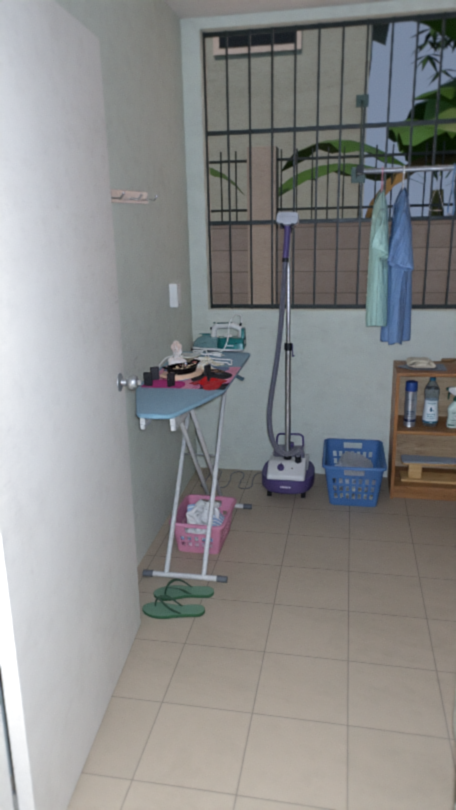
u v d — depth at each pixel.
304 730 2.003
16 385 1.404
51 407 1.599
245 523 3.325
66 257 1.690
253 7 3.208
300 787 1.810
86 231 1.842
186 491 3.724
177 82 3.350
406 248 2.997
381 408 3.750
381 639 2.412
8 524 1.376
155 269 3.068
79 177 1.783
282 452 3.295
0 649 1.424
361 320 3.628
